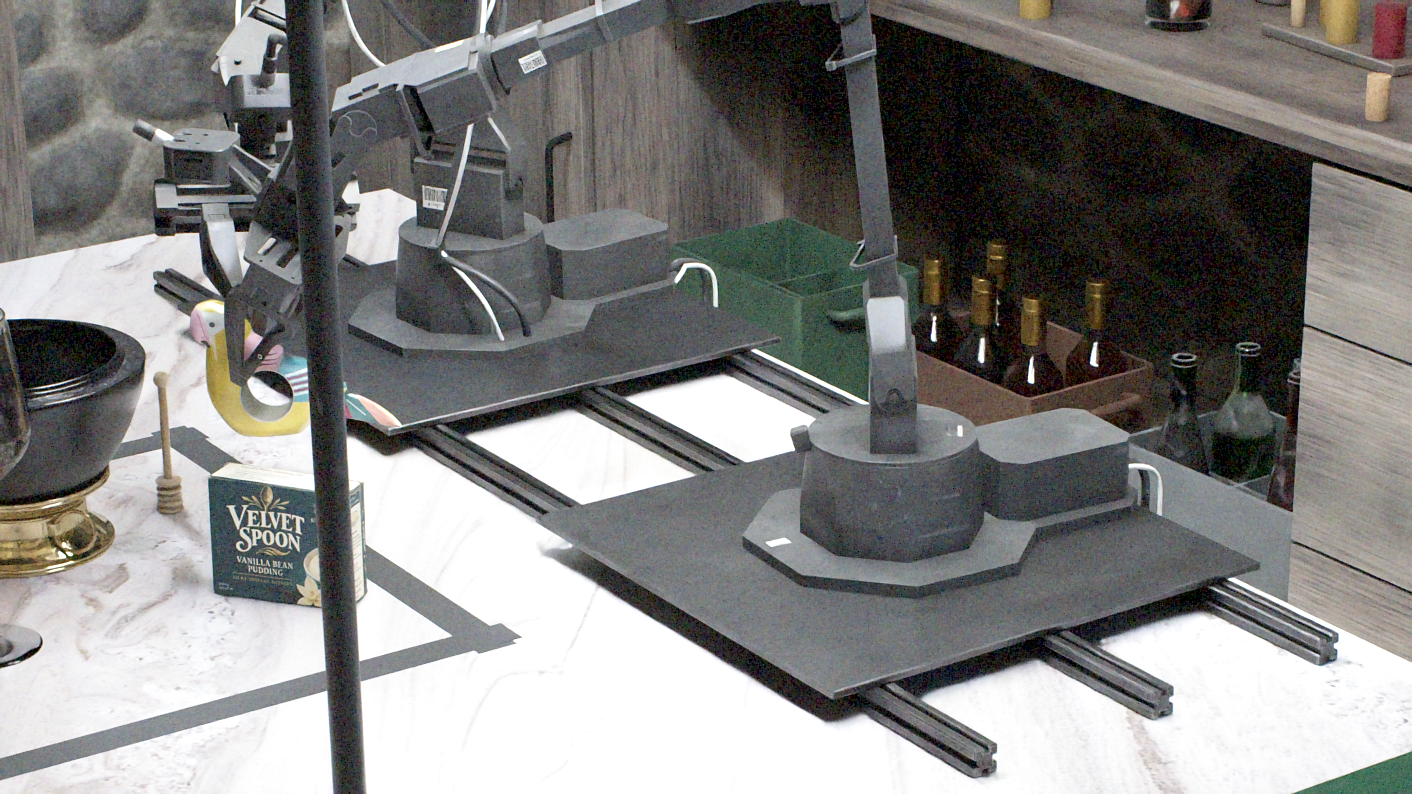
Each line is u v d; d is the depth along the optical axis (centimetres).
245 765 225.8
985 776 224.0
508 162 290.1
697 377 293.6
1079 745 228.1
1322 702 234.1
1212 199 472.0
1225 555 250.7
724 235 479.2
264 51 262.6
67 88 494.7
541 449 278.1
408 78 238.1
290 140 259.7
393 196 341.9
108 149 501.2
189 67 504.7
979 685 236.7
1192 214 475.6
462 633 244.9
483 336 292.5
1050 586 245.6
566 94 470.0
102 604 249.9
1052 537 253.9
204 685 237.1
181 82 504.4
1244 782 223.1
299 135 168.9
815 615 241.1
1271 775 224.0
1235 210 468.3
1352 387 358.6
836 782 223.2
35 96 491.7
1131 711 232.9
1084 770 224.7
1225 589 246.6
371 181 520.9
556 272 301.1
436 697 235.2
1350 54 371.8
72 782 223.6
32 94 491.4
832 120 493.9
